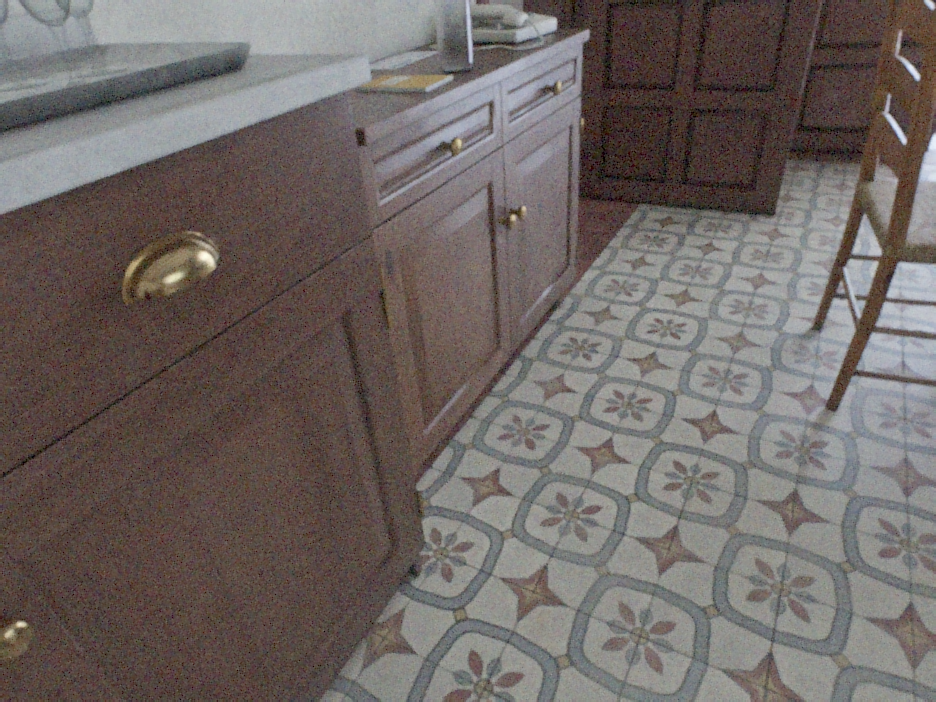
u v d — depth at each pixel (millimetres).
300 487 784
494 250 1416
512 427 1538
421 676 1036
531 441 1491
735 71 2261
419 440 1290
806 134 3030
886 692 958
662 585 1142
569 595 1140
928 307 1839
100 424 525
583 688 999
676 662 1022
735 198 2493
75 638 550
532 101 1426
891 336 1733
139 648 617
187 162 544
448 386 1357
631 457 1421
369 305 827
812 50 2836
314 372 759
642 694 984
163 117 492
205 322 598
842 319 1822
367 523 947
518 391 1657
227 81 601
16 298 447
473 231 1302
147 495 587
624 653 1041
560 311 1986
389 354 896
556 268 1805
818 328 1778
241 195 603
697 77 2338
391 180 1016
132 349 536
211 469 647
